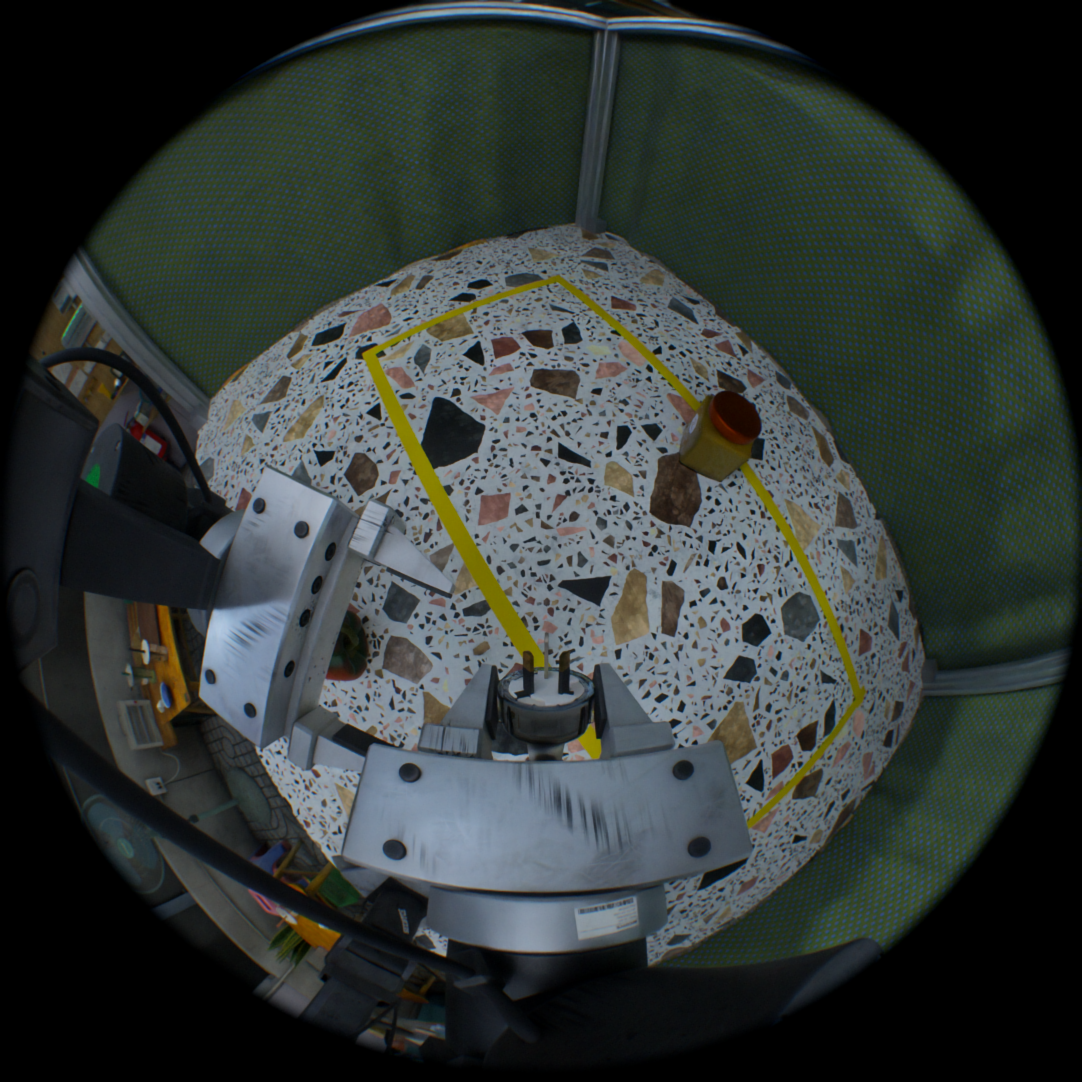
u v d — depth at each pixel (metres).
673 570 0.353
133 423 0.789
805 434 0.420
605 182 0.453
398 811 0.059
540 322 0.457
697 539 0.363
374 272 0.482
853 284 0.223
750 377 0.446
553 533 0.361
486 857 0.051
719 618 0.338
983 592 0.155
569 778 0.072
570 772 0.073
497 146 0.316
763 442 0.408
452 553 0.353
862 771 0.255
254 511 0.092
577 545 0.358
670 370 0.436
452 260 0.523
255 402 0.418
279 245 0.294
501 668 0.321
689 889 0.223
